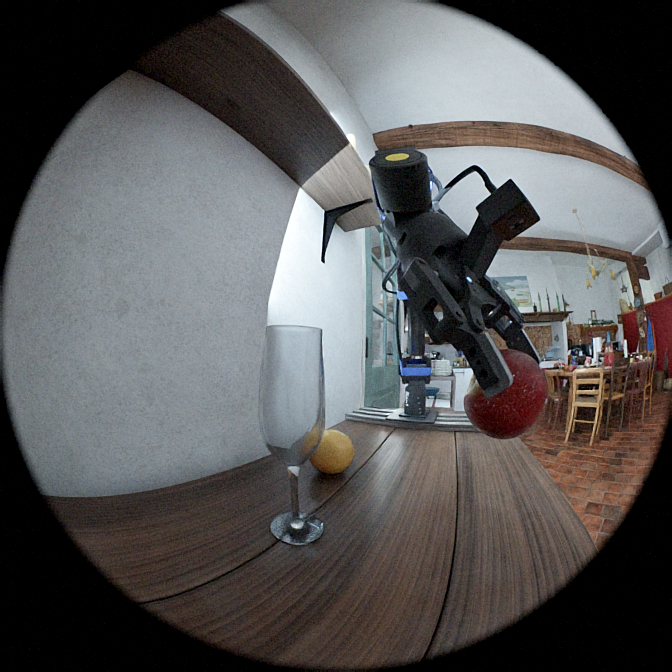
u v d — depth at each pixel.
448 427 0.476
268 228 0.482
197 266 0.320
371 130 1.668
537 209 2.016
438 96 0.994
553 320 2.882
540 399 0.093
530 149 1.106
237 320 0.407
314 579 0.087
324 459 0.273
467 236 0.156
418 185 0.159
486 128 1.085
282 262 0.533
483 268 0.151
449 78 0.725
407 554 0.114
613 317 2.128
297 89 0.241
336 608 0.055
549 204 1.769
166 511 0.119
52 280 0.078
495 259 3.807
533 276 3.275
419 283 0.136
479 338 0.116
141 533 0.067
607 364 1.077
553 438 1.345
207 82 0.157
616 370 0.825
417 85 0.933
